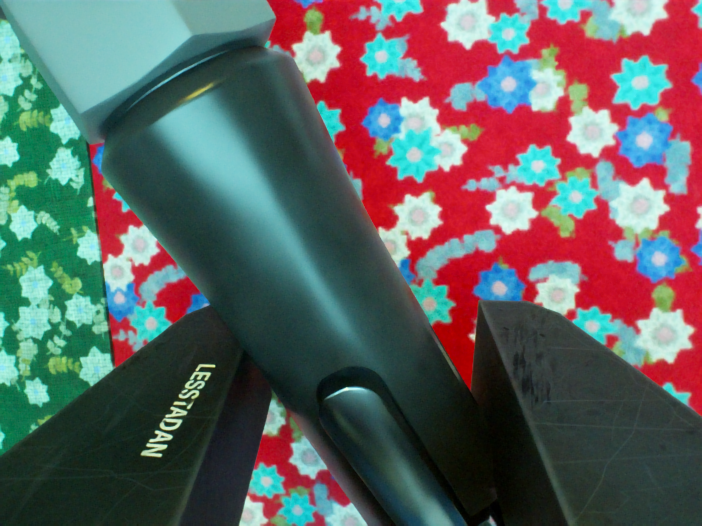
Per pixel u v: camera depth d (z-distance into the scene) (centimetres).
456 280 16.2
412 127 16.2
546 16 15.3
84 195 18.1
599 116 15.2
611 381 8.2
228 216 7.6
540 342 9.3
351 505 17.3
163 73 7.3
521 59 15.5
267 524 17.9
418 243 16.4
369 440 8.2
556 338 9.4
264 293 8.0
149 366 8.9
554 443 7.0
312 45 16.6
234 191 7.5
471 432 9.3
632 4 14.8
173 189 7.5
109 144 7.7
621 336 15.4
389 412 8.2
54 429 7.6
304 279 8.0
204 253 8.0
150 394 8.2
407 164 16.3
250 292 8.1
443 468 8.9
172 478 6.6
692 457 6.7
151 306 18.1
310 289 8.1
